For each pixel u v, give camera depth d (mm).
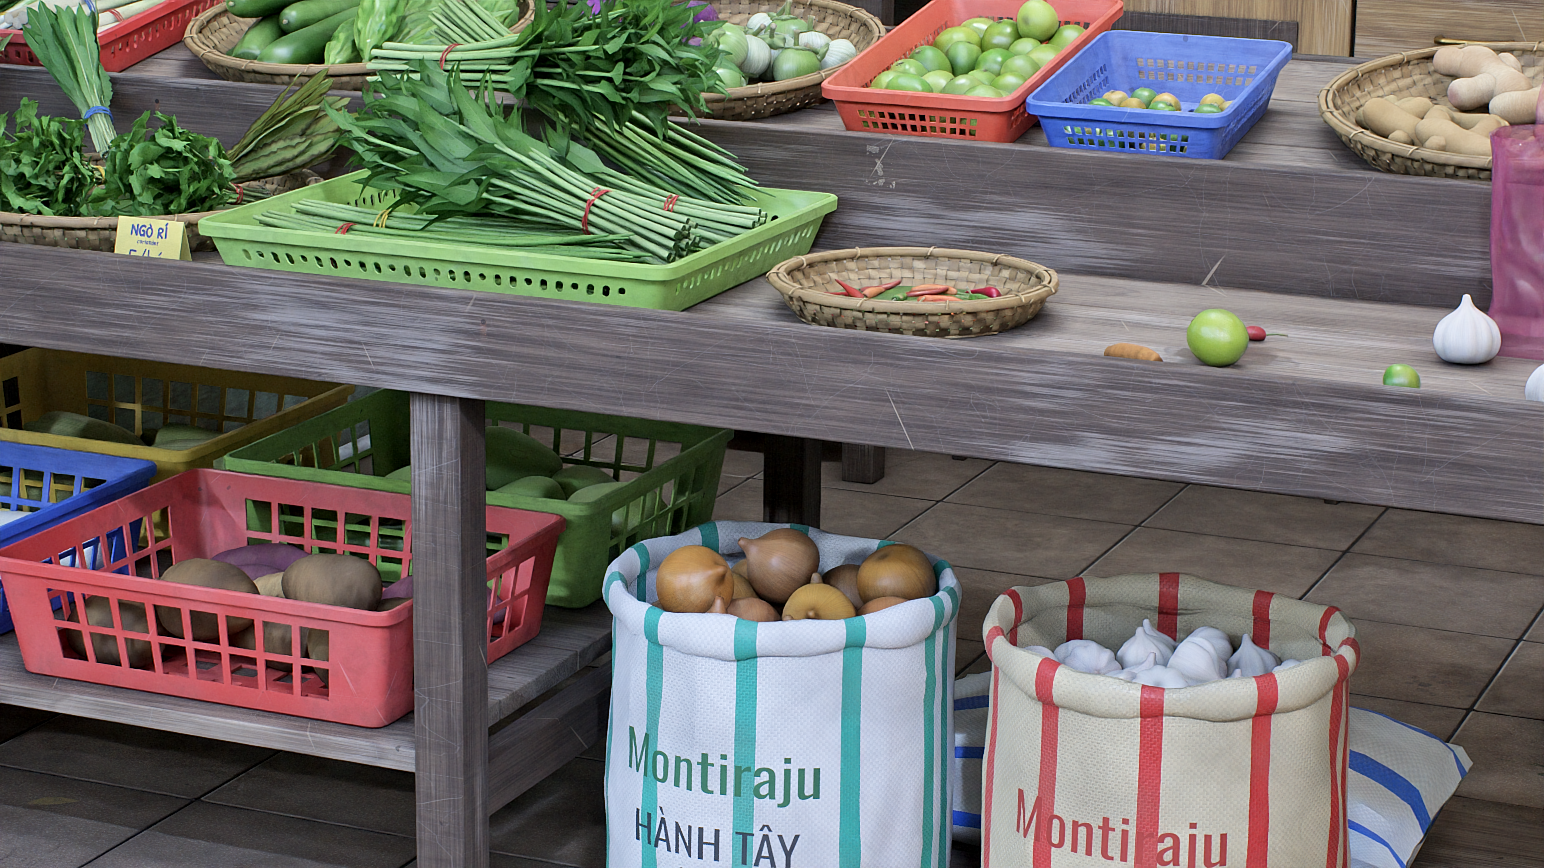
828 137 3173
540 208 2961
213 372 3971
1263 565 4587
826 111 3333
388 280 2953
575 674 4099
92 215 3293
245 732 3102
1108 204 3077
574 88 3035
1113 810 2821
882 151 3154
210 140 3187
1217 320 2711
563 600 3448
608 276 2856
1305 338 2841
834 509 4838
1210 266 3051
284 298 2944
